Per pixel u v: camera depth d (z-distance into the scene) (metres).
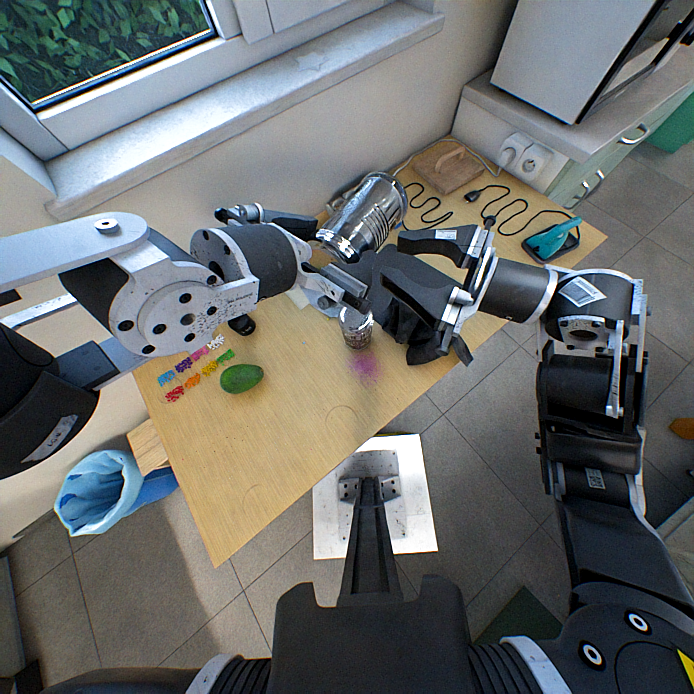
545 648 0.146
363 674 0.133
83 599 1.093
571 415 0.262
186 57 0.481
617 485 0.263
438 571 1.059
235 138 0.529
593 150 0.649
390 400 0.588
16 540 1.182
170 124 0.490
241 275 0.156
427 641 0.150
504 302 0.230
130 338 0.116
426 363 0.615
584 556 0.194
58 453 0.915
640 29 0.501
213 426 0.589
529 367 1.342
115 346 0.149
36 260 0.093
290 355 0.642
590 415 0.253
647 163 1.815
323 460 0.550
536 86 0.672
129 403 0.952
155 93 0.489
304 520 1.151
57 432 0.115
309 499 1.180
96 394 0.136
